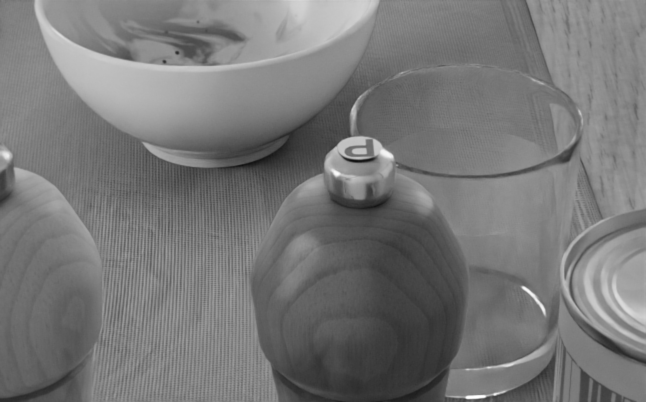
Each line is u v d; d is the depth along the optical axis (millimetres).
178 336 630
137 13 775
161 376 612
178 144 700
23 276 414
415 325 413
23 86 791
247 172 726
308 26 770
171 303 648
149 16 778
